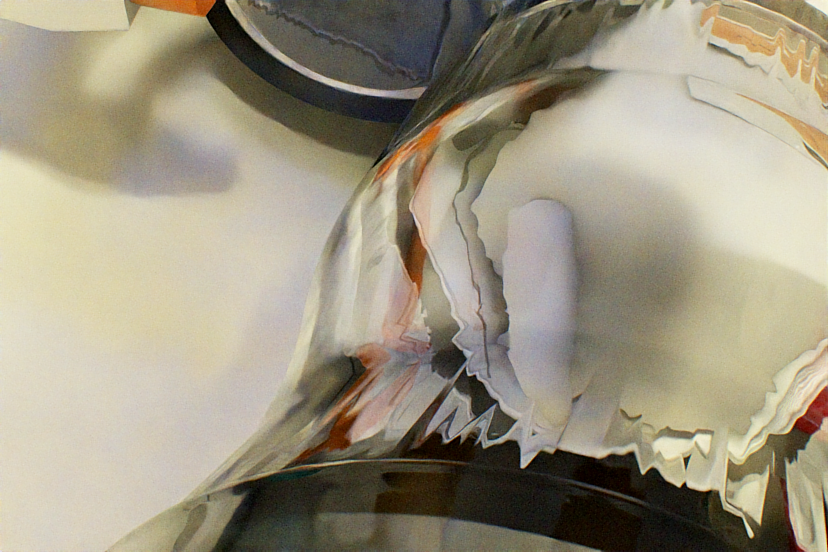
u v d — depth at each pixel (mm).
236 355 450
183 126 480
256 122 490
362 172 496
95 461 420
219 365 447
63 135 463
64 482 414
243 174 479
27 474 411
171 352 443
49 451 416
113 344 438
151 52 488
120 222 457
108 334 439
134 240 455
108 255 450
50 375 427
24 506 407
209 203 470
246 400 445
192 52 493
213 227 467
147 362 439
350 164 495
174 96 483
